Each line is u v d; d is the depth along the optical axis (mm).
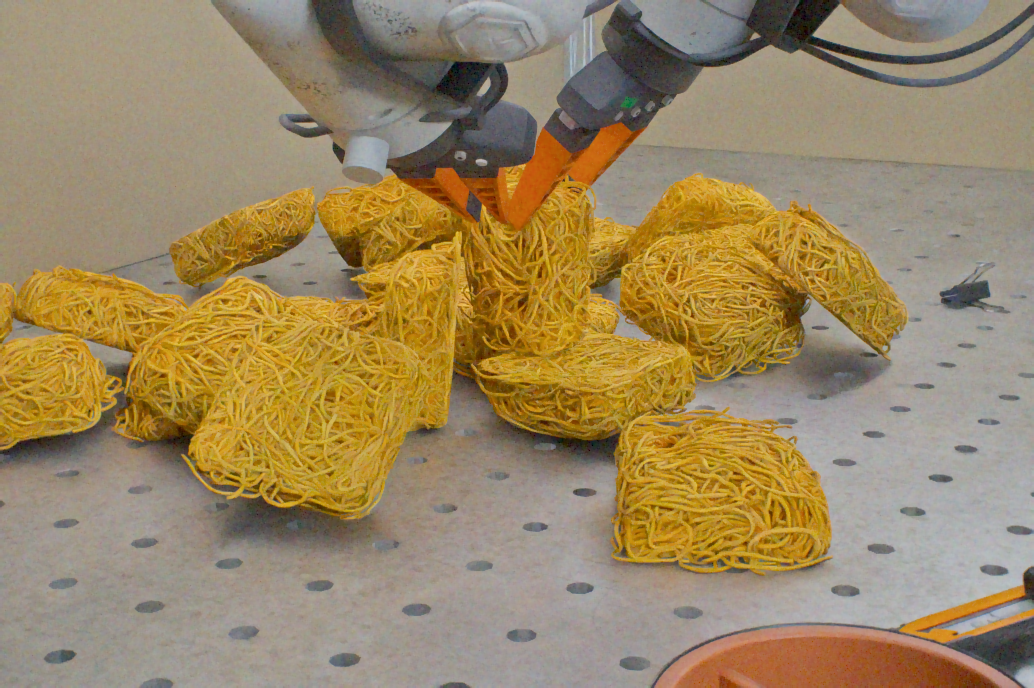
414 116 665
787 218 978
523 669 594
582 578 674
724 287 979
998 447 831
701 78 1869
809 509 686
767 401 915
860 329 968
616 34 788
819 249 949
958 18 717
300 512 754
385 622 635
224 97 1378
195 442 748
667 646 611
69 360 852
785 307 985
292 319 780
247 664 601
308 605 651
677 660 388
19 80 1171
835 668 403
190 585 673
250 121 1413
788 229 972
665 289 976
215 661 603
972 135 1725
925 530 721
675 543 688
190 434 870
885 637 398
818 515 685
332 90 632
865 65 1766
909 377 958
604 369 837
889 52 1748
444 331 847
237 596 661
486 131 720
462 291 995
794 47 782
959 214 1467
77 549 713
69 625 636
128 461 828
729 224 1129
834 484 781
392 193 1197
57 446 853
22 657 609
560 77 1922
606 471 803
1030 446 832
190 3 1325
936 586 661
